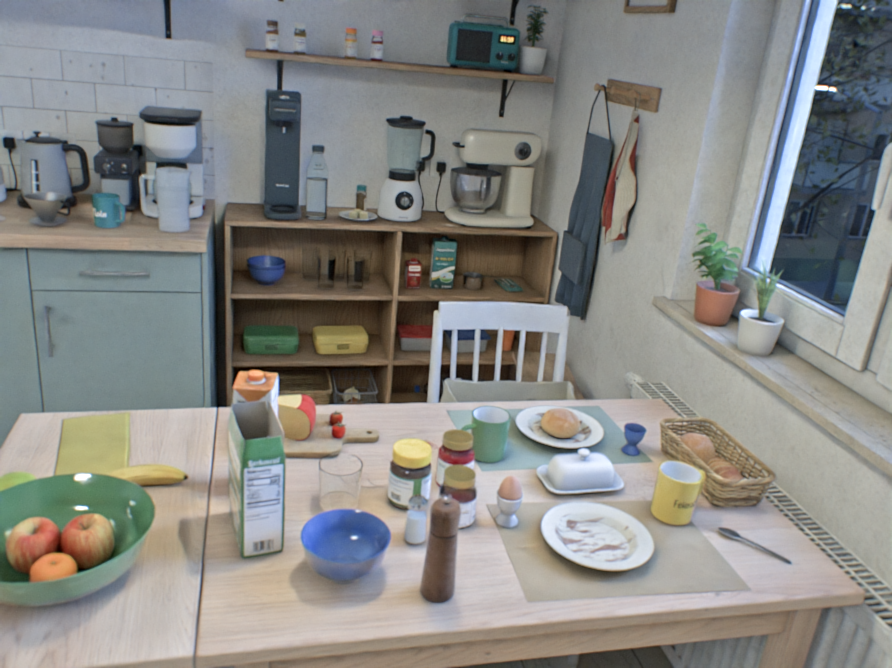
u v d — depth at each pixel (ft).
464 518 4.566
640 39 7.947
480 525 4.665
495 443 5.285
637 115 7.711
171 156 8.421
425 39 9.608
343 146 9.860
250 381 4.533
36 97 8.874
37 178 8.380
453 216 9.793
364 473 5.086
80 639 3.567
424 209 10.403
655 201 7.640
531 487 5.114
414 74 9.732
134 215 8.619
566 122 9.813
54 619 3.668
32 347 8.095
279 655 3.641
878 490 4.924
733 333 6.608
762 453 6.035
